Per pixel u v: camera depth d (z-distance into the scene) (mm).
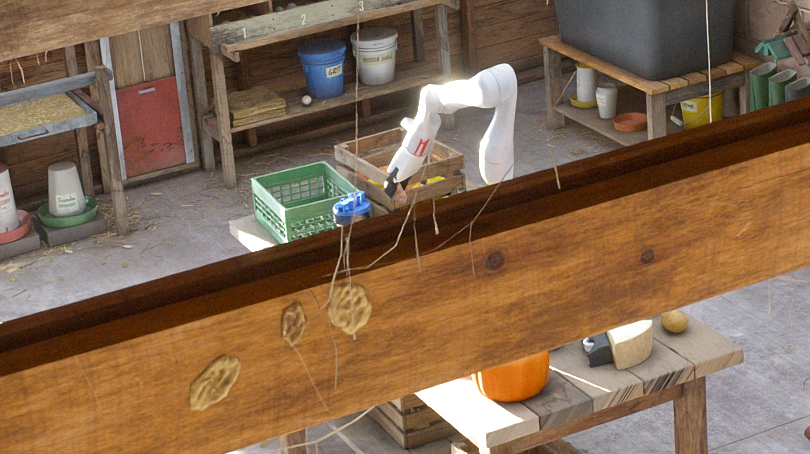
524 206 1772
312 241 1712
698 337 5581
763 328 7522
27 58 9271
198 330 1620
